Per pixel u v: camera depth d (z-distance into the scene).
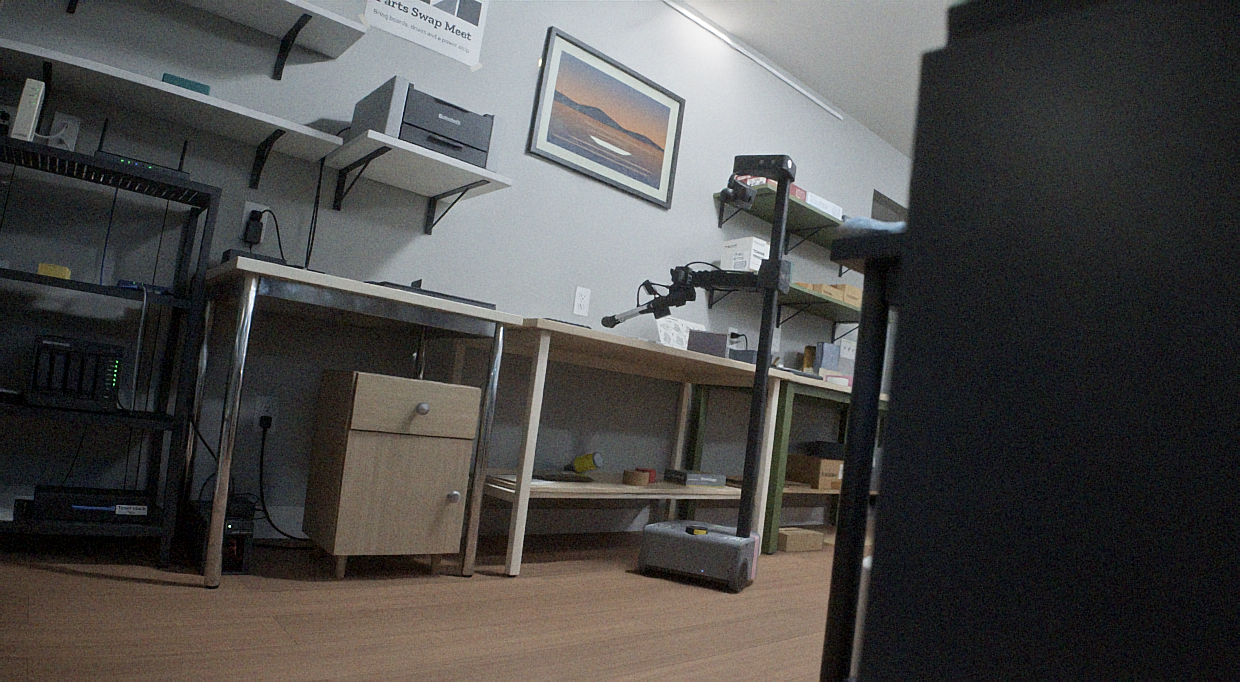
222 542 1.532
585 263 2.906
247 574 1.674
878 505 0.396
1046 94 0.358
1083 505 0.323
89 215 1.706
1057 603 0.325
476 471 2.002
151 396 1.846
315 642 1.314
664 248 3.211
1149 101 0.323
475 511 1.996
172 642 1.174
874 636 0.387
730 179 2.328
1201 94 0.307
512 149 2.642
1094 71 0.342
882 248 0.830
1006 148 0.370
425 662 1.309
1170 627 0.291
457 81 2.467
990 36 0.383
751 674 1.481
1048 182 0.353
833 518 4.181
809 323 4.021
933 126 0.402
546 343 2.103
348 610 1.540
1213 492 0.288
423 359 2.369
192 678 1.051
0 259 1.550
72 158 1.413
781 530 3.169
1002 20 0.388
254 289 1.562
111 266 1.756
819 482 3.558
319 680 1.145
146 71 1.774
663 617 1.835
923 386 0.386
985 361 0.364
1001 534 0.348
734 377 3.045
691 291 2.427
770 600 2.157
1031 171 0.359
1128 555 0.307
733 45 3.456
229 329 1.991
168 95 1.644
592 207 2.918
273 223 2.063
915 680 0.367
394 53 2.295
